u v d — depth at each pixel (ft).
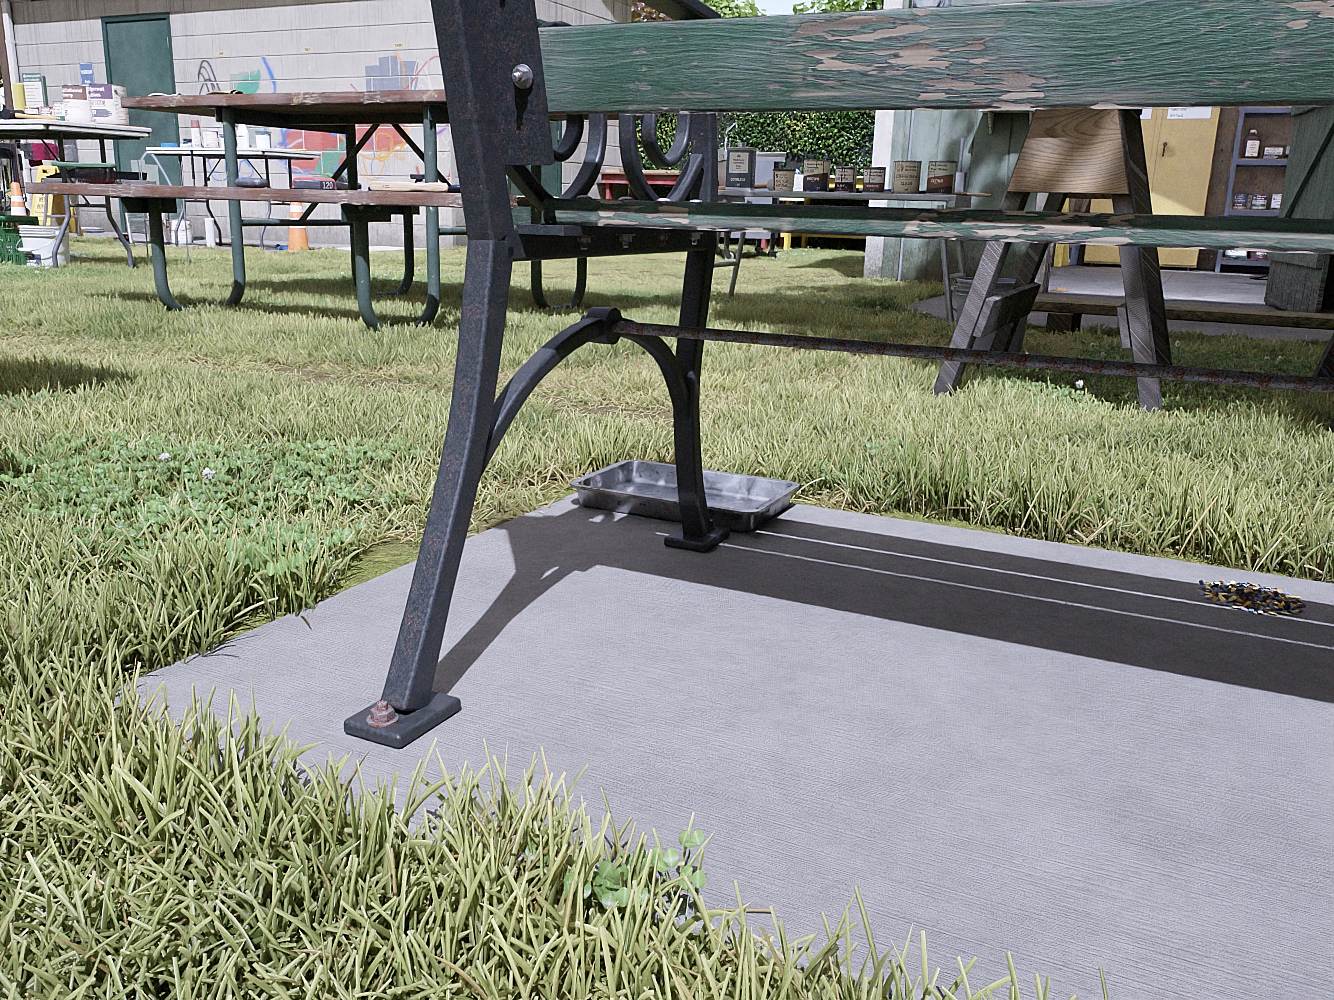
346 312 12.127
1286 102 2.172
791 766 2.846
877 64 2.477
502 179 3.009
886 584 4.252
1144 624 3.910
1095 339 11.881
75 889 2.142
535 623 3.760
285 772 2.530
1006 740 3.019
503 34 2.824
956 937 2.193
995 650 3.640
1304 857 2.503
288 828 2.250
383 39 30.308
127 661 3.319
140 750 2.624
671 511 4.981
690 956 2.082
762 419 6.985
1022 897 2.327
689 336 3.569
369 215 10.641
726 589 4.147
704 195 4.252
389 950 2.019
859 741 2.990
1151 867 2.448
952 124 20.492
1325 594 4.280
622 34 2.712
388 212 10.878
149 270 18.265
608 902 2.090
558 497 5.469
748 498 5.394
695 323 4.318
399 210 15.509
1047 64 2.326
